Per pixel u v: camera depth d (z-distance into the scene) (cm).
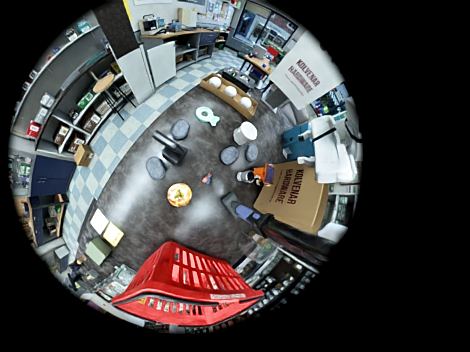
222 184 31.2
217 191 30.7
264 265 50.7
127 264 21.9
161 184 30.3
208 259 23.1
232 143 34.0
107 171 110.5
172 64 107.4
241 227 28.4
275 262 44.1
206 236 27.5
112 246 23.5
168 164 31.6
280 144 36.0
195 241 27.0
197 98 36.9
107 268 18.9
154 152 32.0
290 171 21.2
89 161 108.9
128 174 30.2
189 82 144.1
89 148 108.9
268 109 39.8
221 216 29.2
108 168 111.3
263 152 34.3
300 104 21.4
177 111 35.2
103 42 34.3
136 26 43.3
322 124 6.9
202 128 34.4
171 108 35.3
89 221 24.6
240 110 35.9
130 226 26.7
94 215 25.5
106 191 28.4
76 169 105.5
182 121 32.2
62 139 62.3
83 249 19.2
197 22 79.2
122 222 26.7
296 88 18.0
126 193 29.0
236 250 26.0
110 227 25.4
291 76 16.0
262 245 17.2
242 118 36.5
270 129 37.0
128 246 24.5
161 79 120.3
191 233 27.6
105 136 119.2
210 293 6.5
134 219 27.4
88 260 17.5
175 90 138.5
